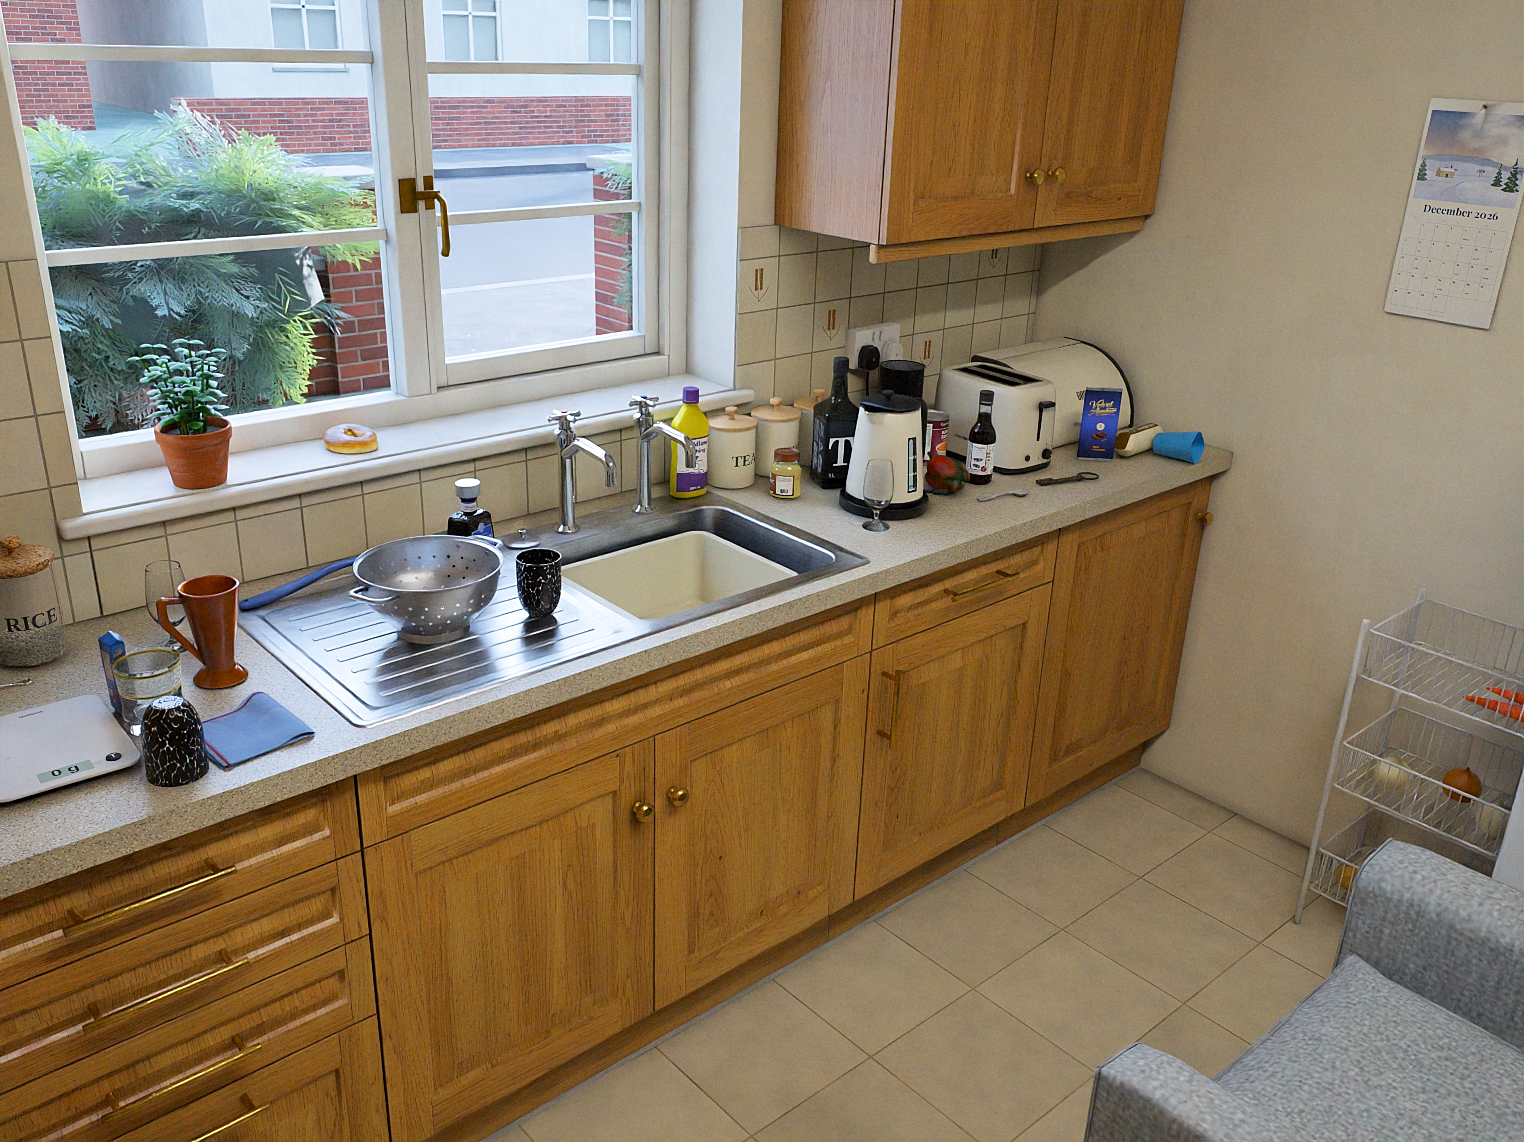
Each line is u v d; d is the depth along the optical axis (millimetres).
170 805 1583
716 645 2117
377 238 2376
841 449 2712
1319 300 2850
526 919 2078
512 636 2047
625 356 2818
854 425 2701
